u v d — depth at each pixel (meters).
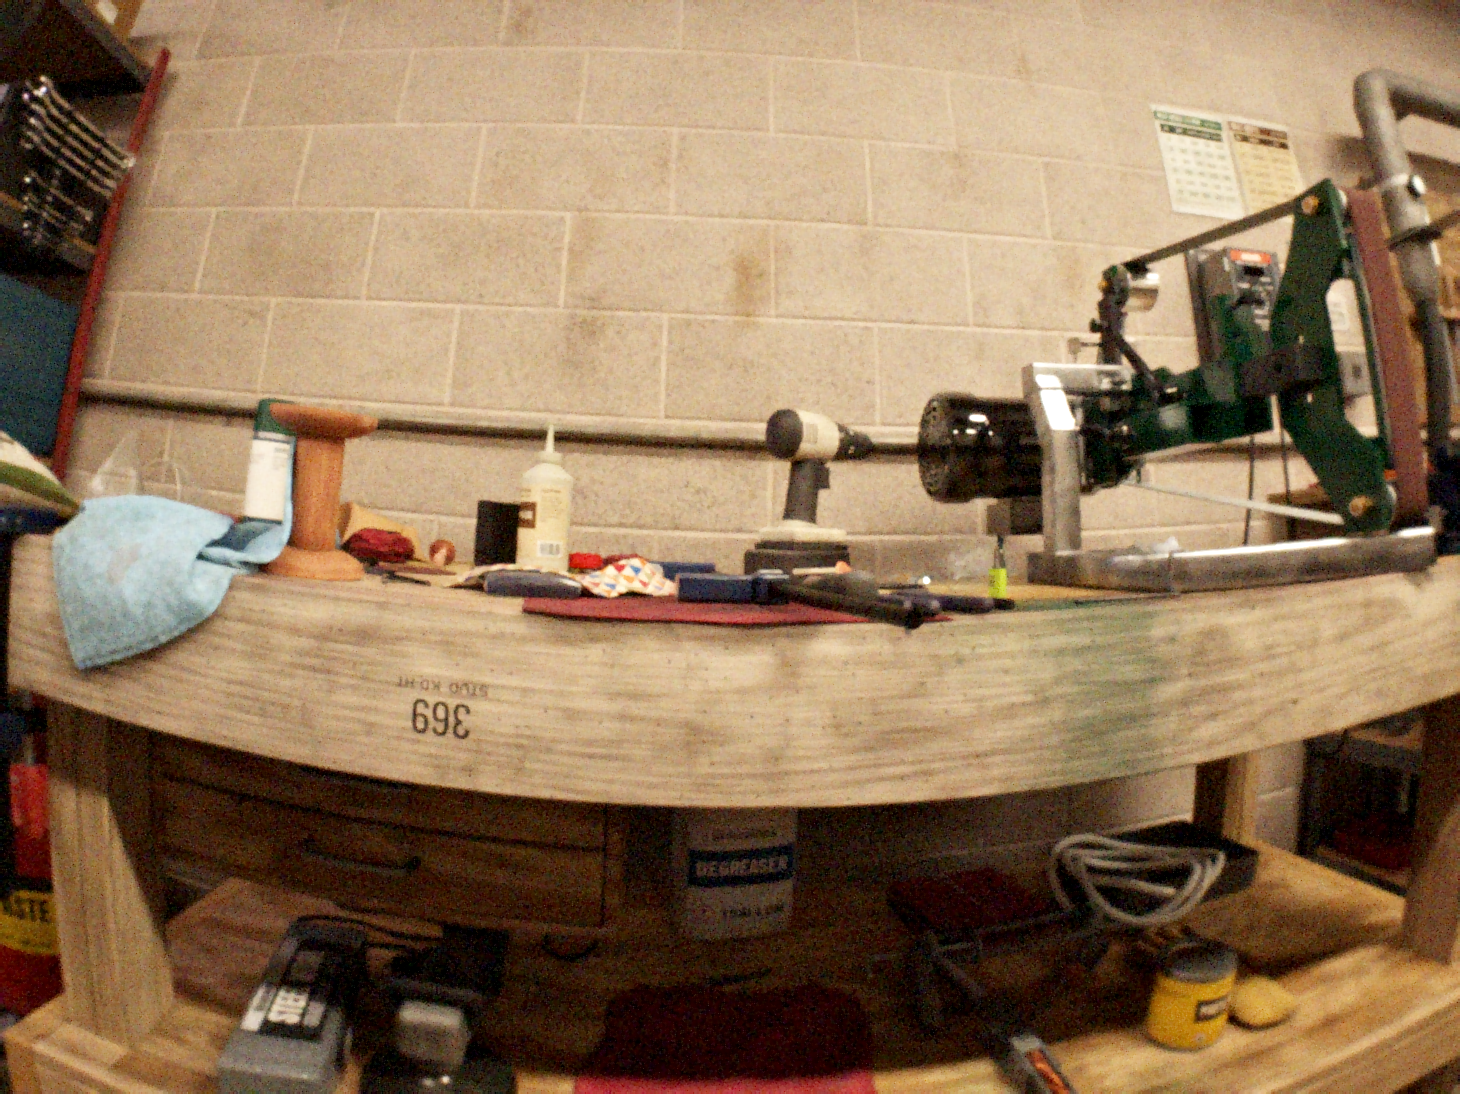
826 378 1.400
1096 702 0.494
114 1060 0.382
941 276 1.462
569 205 1.487
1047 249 1.485
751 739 0.488
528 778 0.477
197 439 1.337
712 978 0.722
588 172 1.508
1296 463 1.362
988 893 0.855
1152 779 1.183
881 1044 0.572
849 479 1.348
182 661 0.488
